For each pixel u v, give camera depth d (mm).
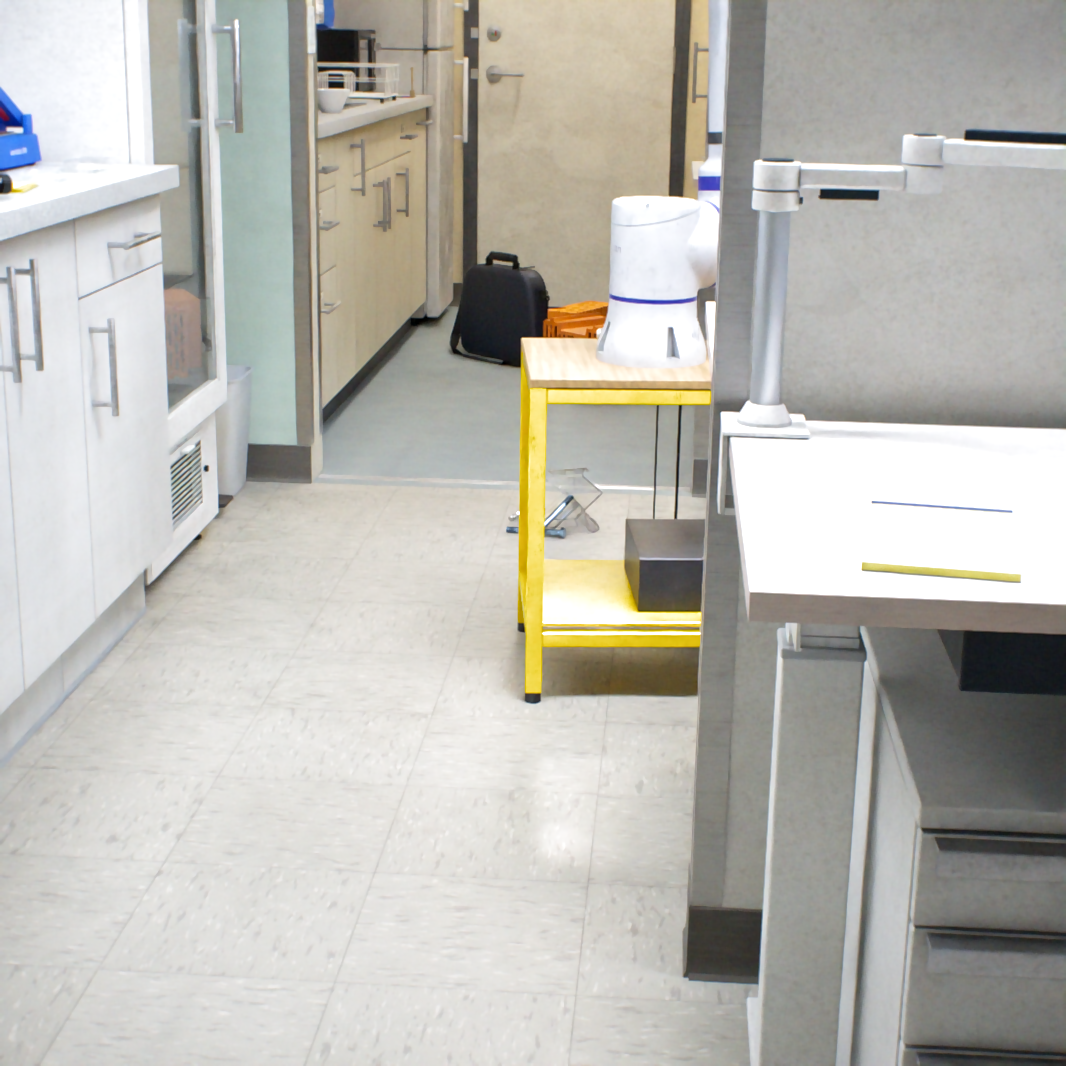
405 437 5219
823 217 1993
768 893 1788
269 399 4628
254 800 2758
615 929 2382
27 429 2740
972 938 1481
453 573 3925
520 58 7388
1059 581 1429
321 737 3007
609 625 3154
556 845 2624
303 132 4433
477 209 7572
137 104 3372
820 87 1955
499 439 5216
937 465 1809
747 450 1859
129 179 3082
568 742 3005
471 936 2357
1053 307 2001
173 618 3594
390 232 6142
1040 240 1982
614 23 7322
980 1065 1501
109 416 3142
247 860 2560
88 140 3395
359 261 5553
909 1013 1511
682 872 2547
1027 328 2010
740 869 2218
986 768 1540
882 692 1729
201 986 2222
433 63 6862
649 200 3131
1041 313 2004
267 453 4665
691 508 4498
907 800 1532
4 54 3363
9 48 3359
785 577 1426
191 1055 2073
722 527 2098
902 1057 1524
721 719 2164
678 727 3079
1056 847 1450
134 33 3336
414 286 6766
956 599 1379
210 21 3839
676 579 3198
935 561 1449
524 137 7475
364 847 2607
